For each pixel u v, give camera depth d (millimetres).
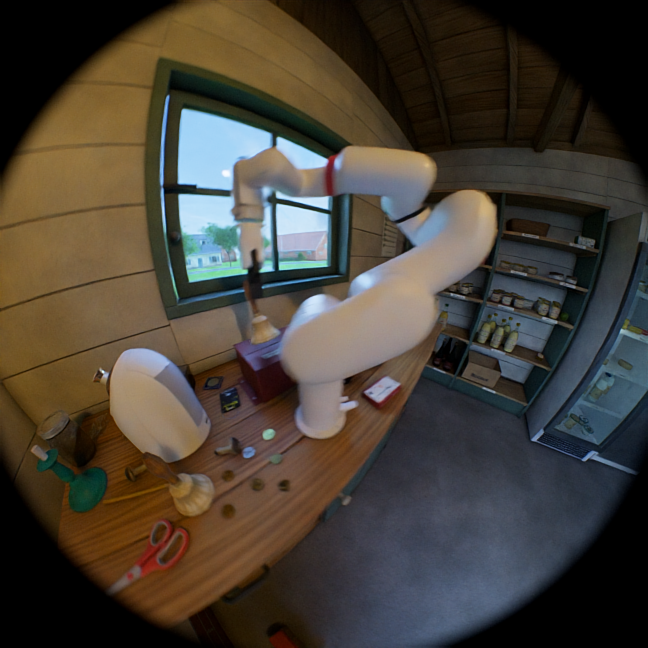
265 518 183
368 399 435
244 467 263
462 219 177
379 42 434
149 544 89
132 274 320
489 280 1070
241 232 302
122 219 252
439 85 588
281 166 234
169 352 431
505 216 997
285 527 173
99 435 218
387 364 598
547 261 845
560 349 746
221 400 415
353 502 710
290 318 767
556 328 856
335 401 321
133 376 187
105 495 120
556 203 574
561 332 777
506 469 676
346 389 485
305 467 276
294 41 259
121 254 276
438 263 205
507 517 411
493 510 483
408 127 1053
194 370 504
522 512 392
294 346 180
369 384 503
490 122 680
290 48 273
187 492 166
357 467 276
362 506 685
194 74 180
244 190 276
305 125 501
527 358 964
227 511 180
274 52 258
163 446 215
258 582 118
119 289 294
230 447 277
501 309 1244
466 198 169
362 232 980
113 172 192
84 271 216
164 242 342
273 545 146
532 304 1021
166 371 280
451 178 1198
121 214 246
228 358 593
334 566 403
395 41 397
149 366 214
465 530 445
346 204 815
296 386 493
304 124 495
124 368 183
